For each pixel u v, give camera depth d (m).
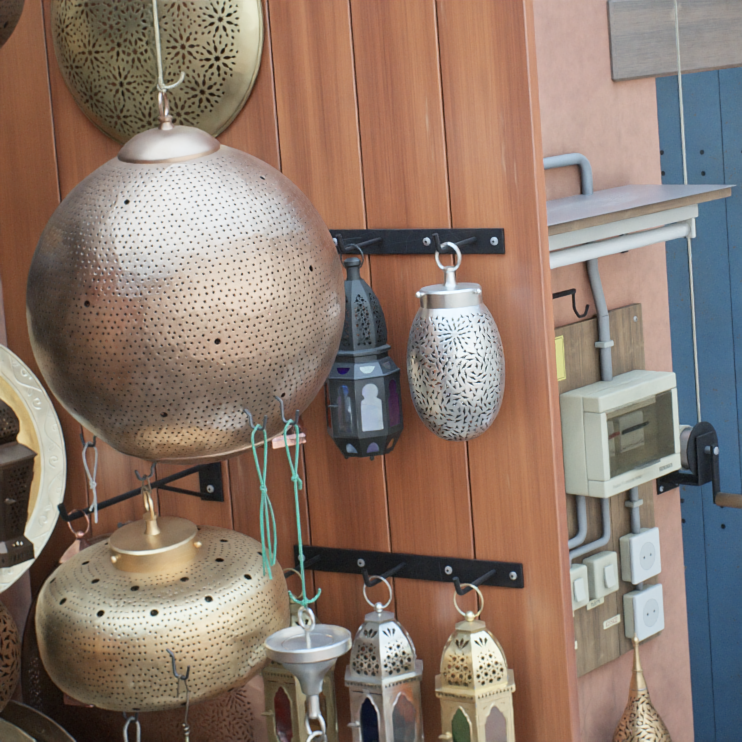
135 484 2.472
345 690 2.363
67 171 2.458
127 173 2.106
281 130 2.302
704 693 4.972
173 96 2.322
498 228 2.181
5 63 2.482
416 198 2.229
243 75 2.299
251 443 1.998
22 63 2.469
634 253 3.684
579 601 3.488
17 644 2.268
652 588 3.660
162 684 1.947
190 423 1.931
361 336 2.243
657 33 3.708
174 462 2.006
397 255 2.250
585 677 3.587
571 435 3.472
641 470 3.526
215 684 1.967
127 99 2.353
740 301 4.752
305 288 1.953
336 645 1.944
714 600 4.915
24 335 2.525
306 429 2.297
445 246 2.140
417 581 2.295
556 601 2.212
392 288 2.259
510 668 2.251
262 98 2.308
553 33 3.481
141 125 2.396
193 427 1.936
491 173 2.180
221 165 1.970
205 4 2.284
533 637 2.232
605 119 3.605
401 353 2.265
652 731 3.551
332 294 1.996
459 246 2.161
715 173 4.751
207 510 2.425
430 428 2.146
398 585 2.308
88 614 1.962
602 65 3.595
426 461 2.268
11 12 2.284
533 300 2.176
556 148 3.493
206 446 1.965
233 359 1.908
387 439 2.196
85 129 2.436
